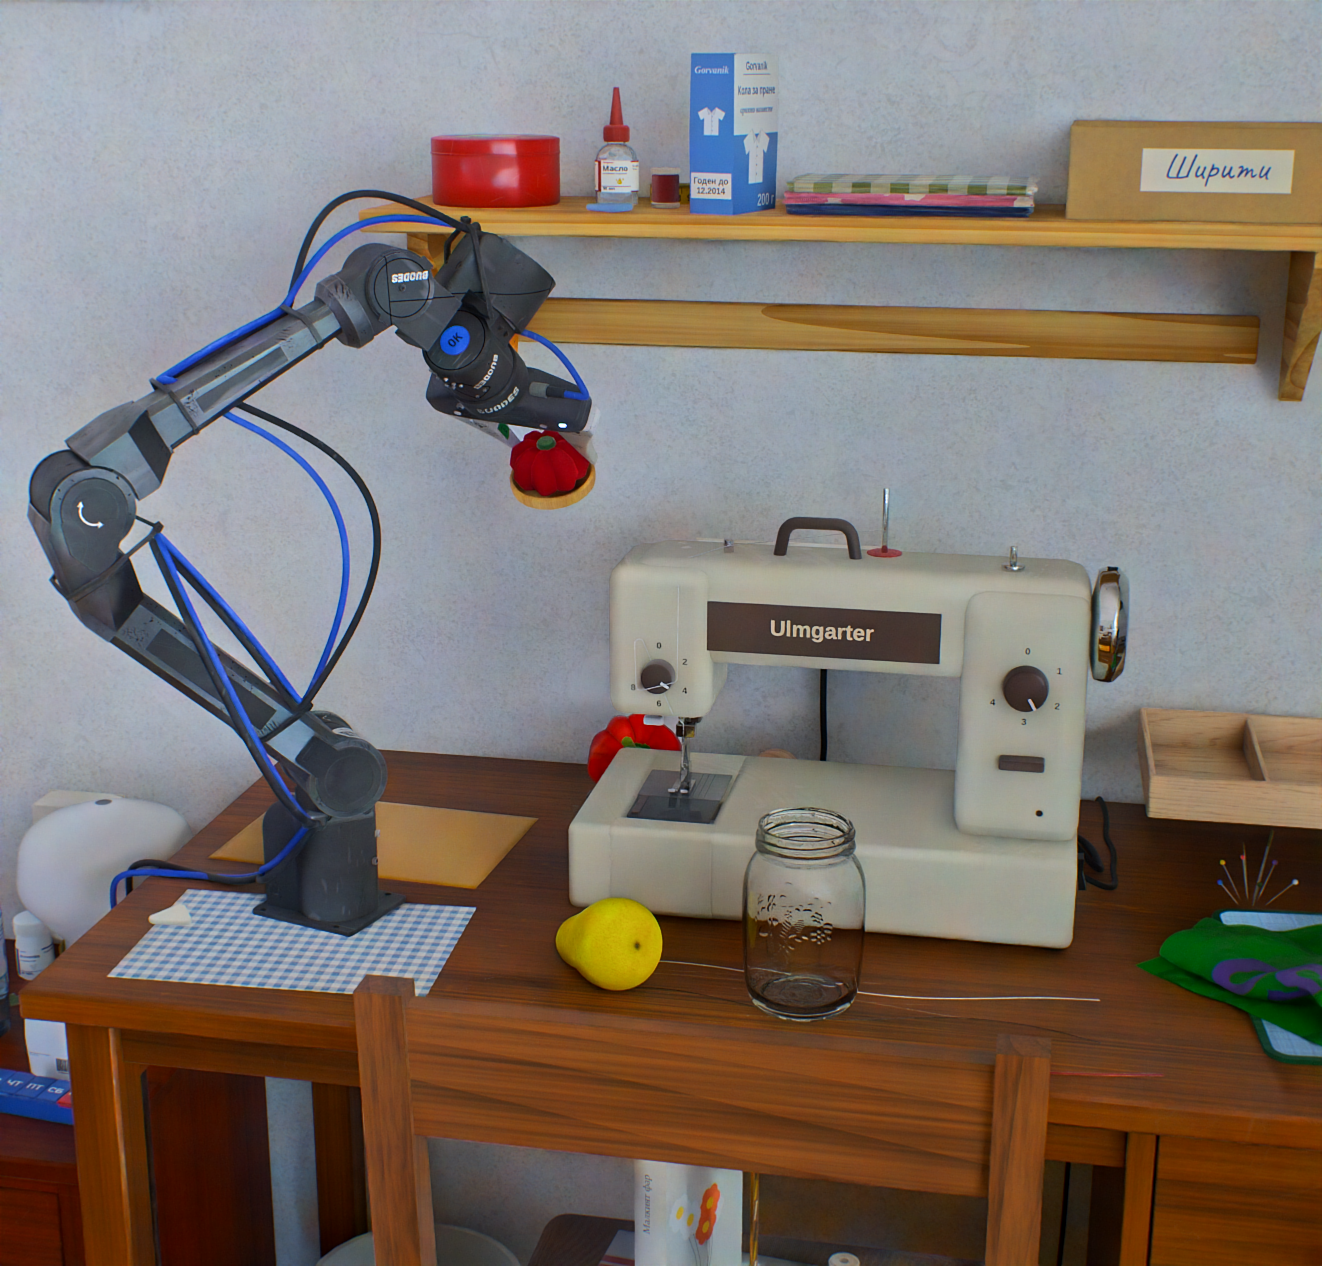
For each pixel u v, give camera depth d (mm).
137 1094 1512
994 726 1496
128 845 1819
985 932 1500
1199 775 1679
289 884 1559
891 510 1798
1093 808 1792
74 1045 1474
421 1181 1232
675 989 1445
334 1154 2011
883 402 1773
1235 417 1716
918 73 1690
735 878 1528
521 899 1597
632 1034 1153
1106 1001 1428
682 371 1801
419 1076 1195
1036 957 1497
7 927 2110
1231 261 1682
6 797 2066
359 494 1896
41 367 1926
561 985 1451
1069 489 1761
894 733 1855
